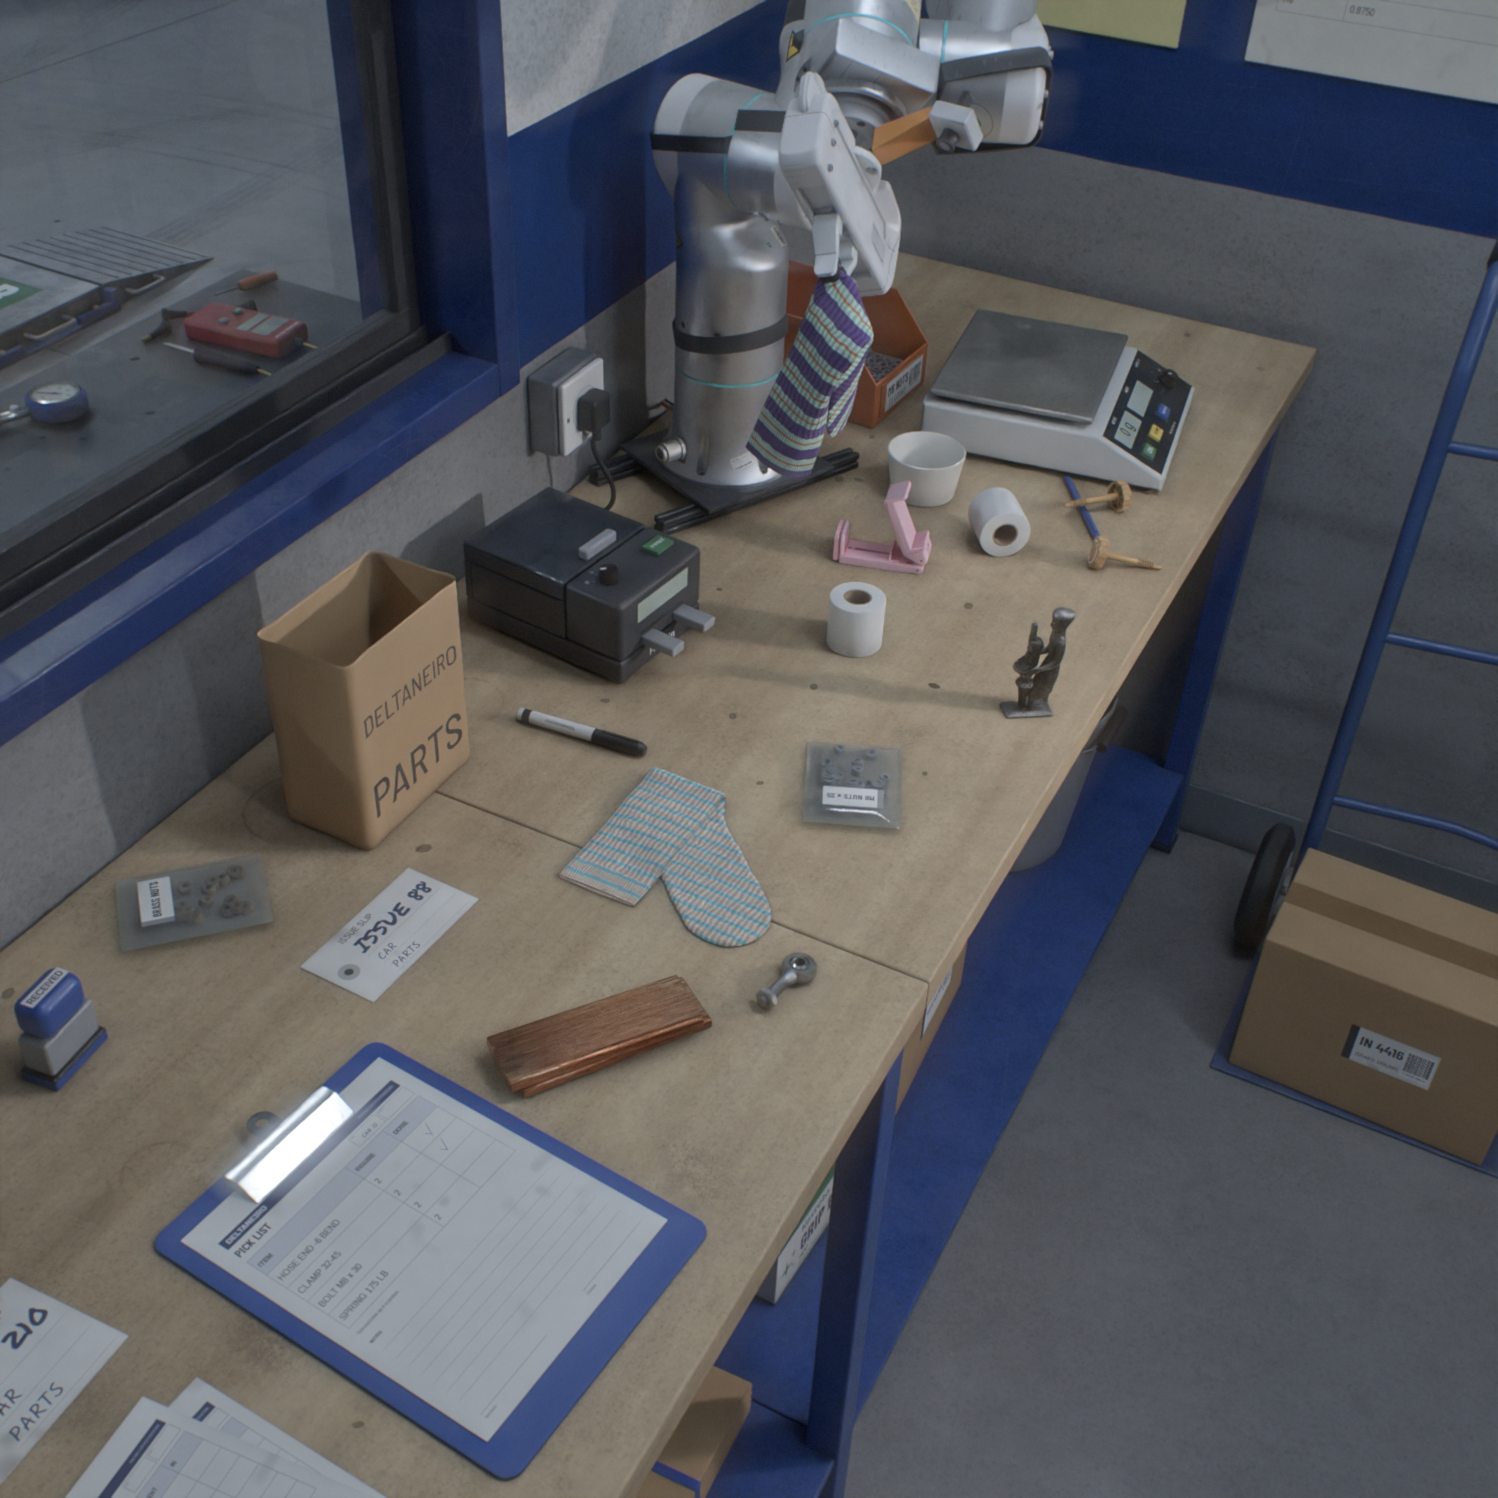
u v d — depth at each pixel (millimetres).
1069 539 1996
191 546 1507
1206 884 2883
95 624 1410
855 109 1447
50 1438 1101
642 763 1647
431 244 1758
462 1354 1150
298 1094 1320
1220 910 2835
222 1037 1362
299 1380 1137
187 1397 1124
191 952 1432
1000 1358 2180
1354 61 2210
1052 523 2022
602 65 1826
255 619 1593
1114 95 2373
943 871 1544
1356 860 2858
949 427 2115
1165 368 2249
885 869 1544
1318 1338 2222
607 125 1872
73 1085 1320
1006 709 1731
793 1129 1312
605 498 2027
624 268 2001
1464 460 2424
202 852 1527
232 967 1420
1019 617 1866
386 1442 1106
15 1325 1160
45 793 1421
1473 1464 2099
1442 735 2669
